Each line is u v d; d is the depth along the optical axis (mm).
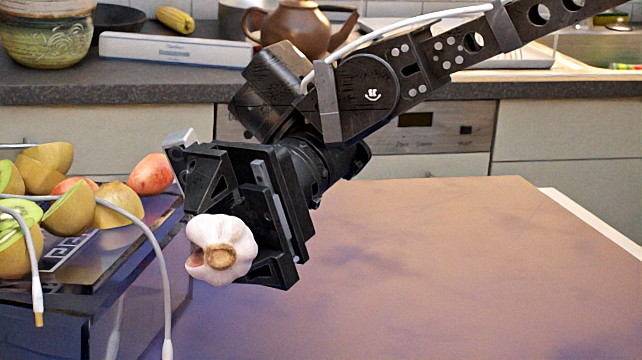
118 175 2235
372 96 895
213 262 863
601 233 1526
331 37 2343
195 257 878
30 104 2118
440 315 1256
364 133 911
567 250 1461
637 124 2486
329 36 2340
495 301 1300
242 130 2270
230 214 929
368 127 903
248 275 912
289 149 937
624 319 1272
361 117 904
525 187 1692
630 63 2939
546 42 2866
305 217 926
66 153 1221
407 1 2899
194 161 907
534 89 2364
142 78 2200
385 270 1367
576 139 2461
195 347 1154
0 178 1131
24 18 2162
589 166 2490
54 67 2224
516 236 1499
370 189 1646
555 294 1327
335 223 1508
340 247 1429
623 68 2817
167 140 1013
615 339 1223
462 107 2373
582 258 1438
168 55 2319
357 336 1197
